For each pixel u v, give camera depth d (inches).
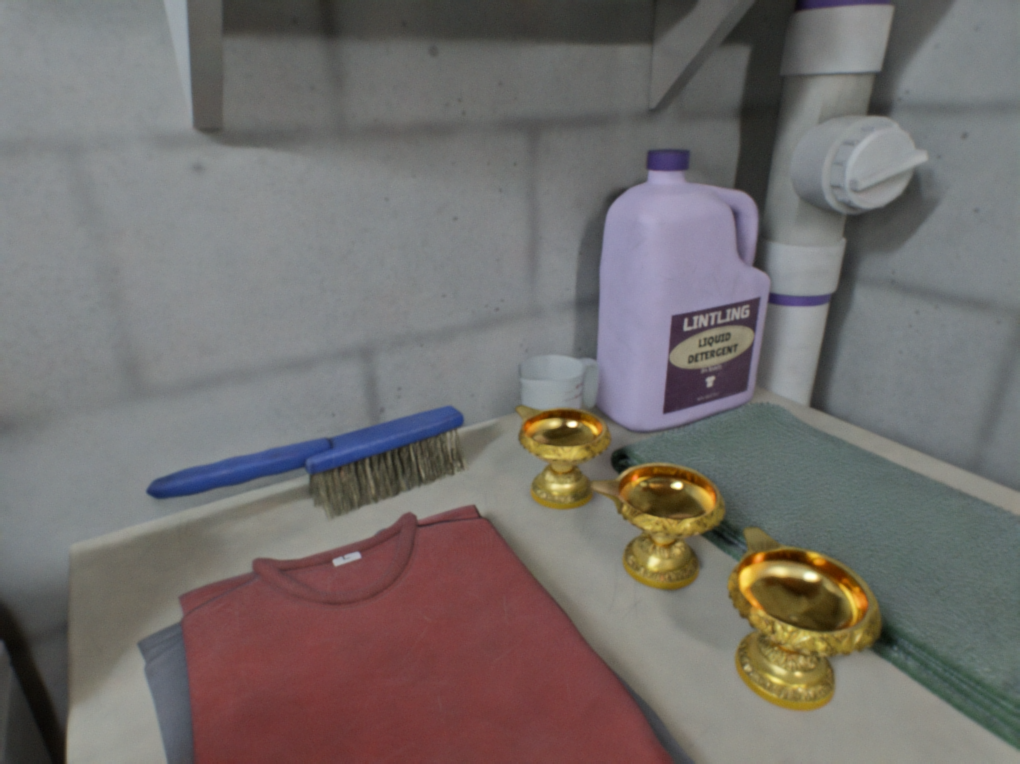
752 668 16.60
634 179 30.26
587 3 26.05
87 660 17.91
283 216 22.72
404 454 24.84
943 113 29.04
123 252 20.61
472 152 25.59
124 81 19.21
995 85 27.28
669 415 28.25
